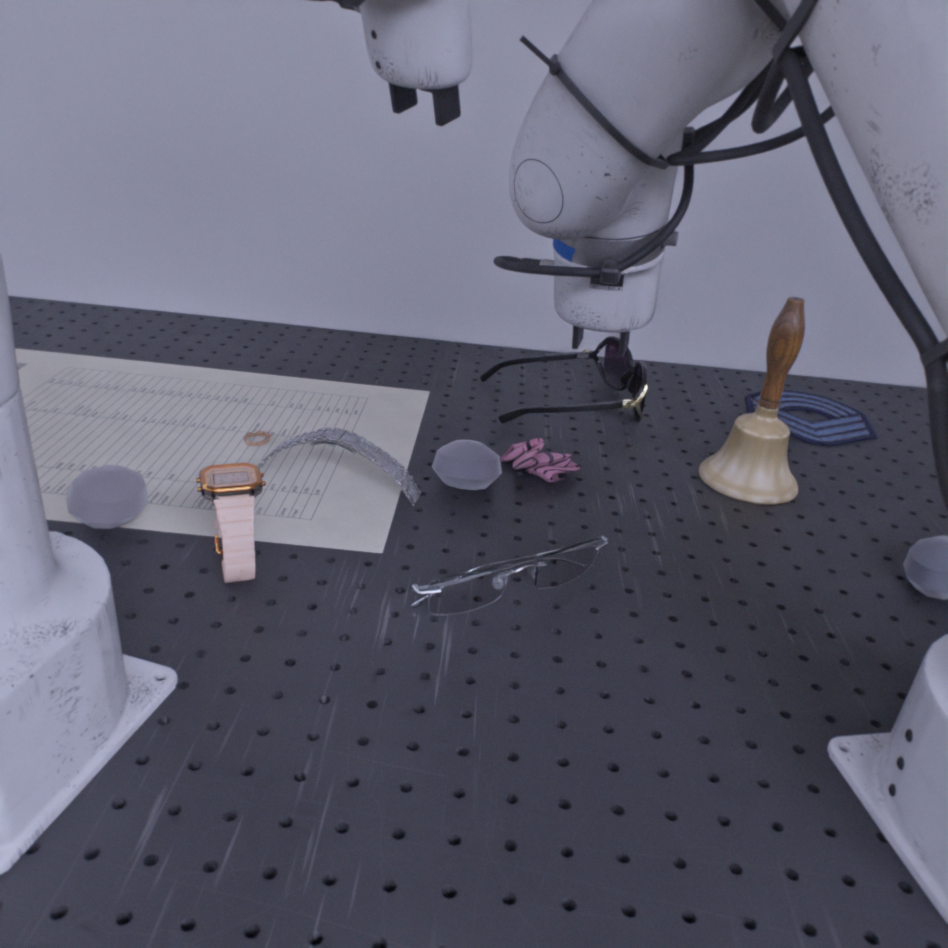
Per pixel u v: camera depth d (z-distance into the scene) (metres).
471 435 0.735
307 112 0.851
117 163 0.885
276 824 0.362
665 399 0.858
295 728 0.411
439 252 0.911
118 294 0.954
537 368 0.903
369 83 0.835
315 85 0.839
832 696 0.467
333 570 0.533
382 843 0.358
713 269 0.904
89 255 0.935
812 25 0.262
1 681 0.320
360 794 0.380
